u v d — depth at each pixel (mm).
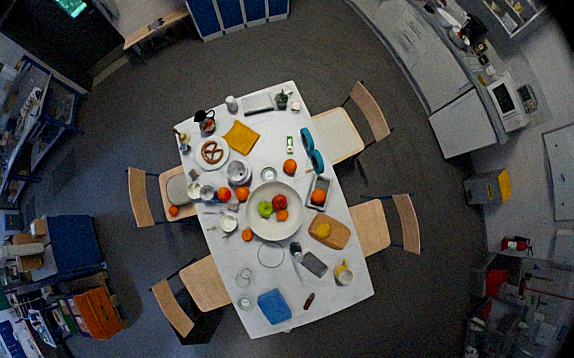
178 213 1281
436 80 1394
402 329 1603
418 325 1599
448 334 1558
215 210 997
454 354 1502
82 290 1506
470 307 1583
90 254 1452
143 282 1671
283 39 1895
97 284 1520
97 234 1714
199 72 1863
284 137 1027
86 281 1519
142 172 1114
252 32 1910
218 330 1631
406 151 1772
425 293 1637
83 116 1859
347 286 958
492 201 1278
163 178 1302
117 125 1826
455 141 1474
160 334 1615
